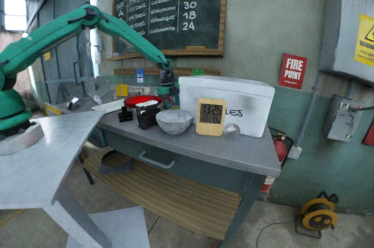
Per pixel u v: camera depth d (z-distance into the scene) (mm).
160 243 748
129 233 768
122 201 1025
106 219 826
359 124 592
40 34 200
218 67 841
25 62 202
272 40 658
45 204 133
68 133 343
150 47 448
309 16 517
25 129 247
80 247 574
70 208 399
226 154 368
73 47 1254
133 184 905
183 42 832
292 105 752
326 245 618
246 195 415
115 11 900
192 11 726
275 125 841
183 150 396
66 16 228
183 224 667
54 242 534
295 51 630
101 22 303
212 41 767
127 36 378
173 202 804
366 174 647
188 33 796
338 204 825
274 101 789
